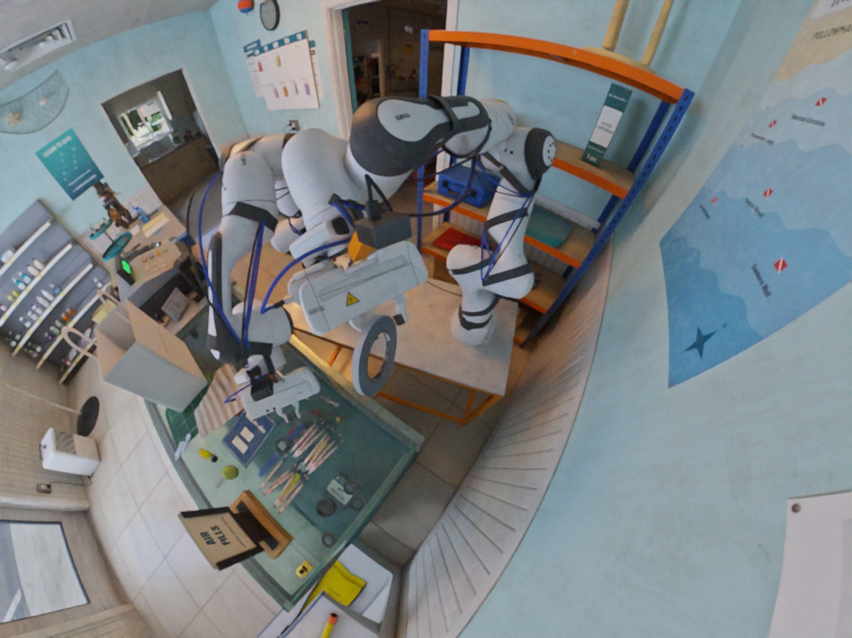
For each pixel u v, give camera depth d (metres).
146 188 1.641
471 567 0.523
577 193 1.118
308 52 1.145
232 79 1.655
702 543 0.118
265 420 0.595
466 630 0.315
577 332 0.996
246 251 0.377
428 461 1.385
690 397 0.249
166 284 0.730
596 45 0.541
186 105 2.671
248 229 0.361
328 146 0.265
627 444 0.337
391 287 0.348
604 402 0.494
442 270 1.810
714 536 0.111
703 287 0.304
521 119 0.995
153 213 1.295
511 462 0.845
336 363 1.709
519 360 1.772
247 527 0.391
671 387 0.299
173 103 2.445
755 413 0.136
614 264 0.910
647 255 0.608
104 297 1.661
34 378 0.881
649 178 0.817
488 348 0.904
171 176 3.177
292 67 1.300
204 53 1.242
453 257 0.633
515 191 0.532
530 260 1.633
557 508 0.408
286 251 0.726
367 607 0.824
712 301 0.270
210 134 1.939
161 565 0.789
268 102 1.724
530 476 0.625
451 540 0.812
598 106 0.739
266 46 1.185
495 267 0.602
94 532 0.718
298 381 0.553
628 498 0.259
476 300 0.712
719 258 0.275
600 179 0.732
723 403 0.186
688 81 0.424
